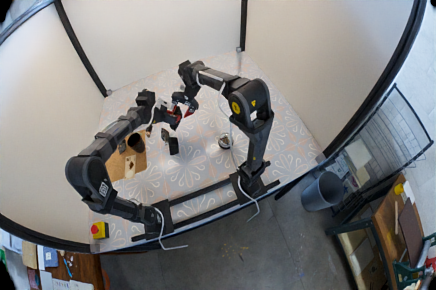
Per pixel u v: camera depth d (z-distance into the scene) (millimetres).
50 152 422
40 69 364
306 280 1006
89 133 772
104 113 953
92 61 822
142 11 761
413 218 417
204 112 890
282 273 1073
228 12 983
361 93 420
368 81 375
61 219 391
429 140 407
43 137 388
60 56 518
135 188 663
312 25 528
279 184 651
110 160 744
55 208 377
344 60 447
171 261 1166
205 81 411
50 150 423
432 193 374
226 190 651
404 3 120
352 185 1069
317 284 966
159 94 1003
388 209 612
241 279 1078
